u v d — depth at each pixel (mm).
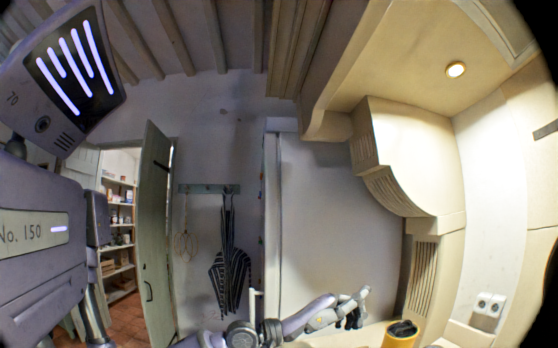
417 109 458
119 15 777
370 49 292
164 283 1287
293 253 703
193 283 1386
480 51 147
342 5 203
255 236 1476
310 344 560
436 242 415
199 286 1383
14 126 108
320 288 678
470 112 360
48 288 151
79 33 133
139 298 2194
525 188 140
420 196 408
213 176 1549
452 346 226
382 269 694
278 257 710
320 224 726
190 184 1515
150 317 938
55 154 263
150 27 1058
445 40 187
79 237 324
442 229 389
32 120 149
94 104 296
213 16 1024
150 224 1179
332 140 561
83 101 258
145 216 1113
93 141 1574
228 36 1309
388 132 436
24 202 131
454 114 435
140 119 1626
